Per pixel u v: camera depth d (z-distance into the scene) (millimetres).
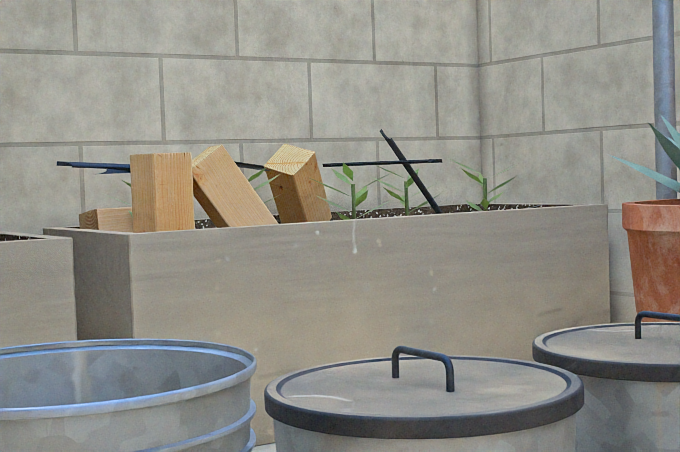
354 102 2771
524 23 2823
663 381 1112
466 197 2978
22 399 985
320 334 2119
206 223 2498
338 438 945
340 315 2143
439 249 2274
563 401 965
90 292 2083
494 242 2356
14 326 1795
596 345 1259
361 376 1119
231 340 2014
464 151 2970
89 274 2082
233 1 2578
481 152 2998
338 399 1009
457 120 2955
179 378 988
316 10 2704
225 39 2569
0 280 1781
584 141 2665
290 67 2667
